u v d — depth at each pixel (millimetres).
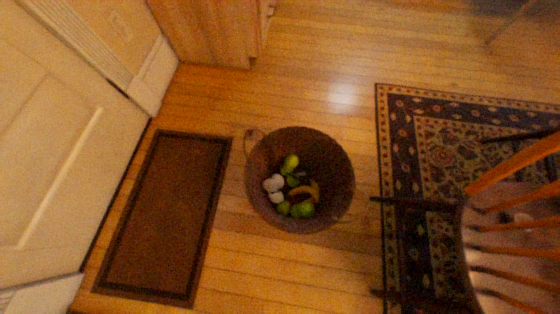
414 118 1068
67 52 645
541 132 794
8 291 578
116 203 903
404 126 1049
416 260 812
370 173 957
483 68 1208
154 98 1044
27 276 627
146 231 853
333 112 1088
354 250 831
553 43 1289
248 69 1204
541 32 1328
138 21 901
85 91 718
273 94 1134
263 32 1017
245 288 780
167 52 1105
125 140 928
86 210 789
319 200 885
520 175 813
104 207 869
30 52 557
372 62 1226
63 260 729
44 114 612
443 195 912
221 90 1144
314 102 1113
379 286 782
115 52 812
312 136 734
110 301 763
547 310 398
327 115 1081
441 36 1313
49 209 660
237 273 799
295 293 774
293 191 884
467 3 1442
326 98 1124
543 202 475
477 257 433
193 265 805
